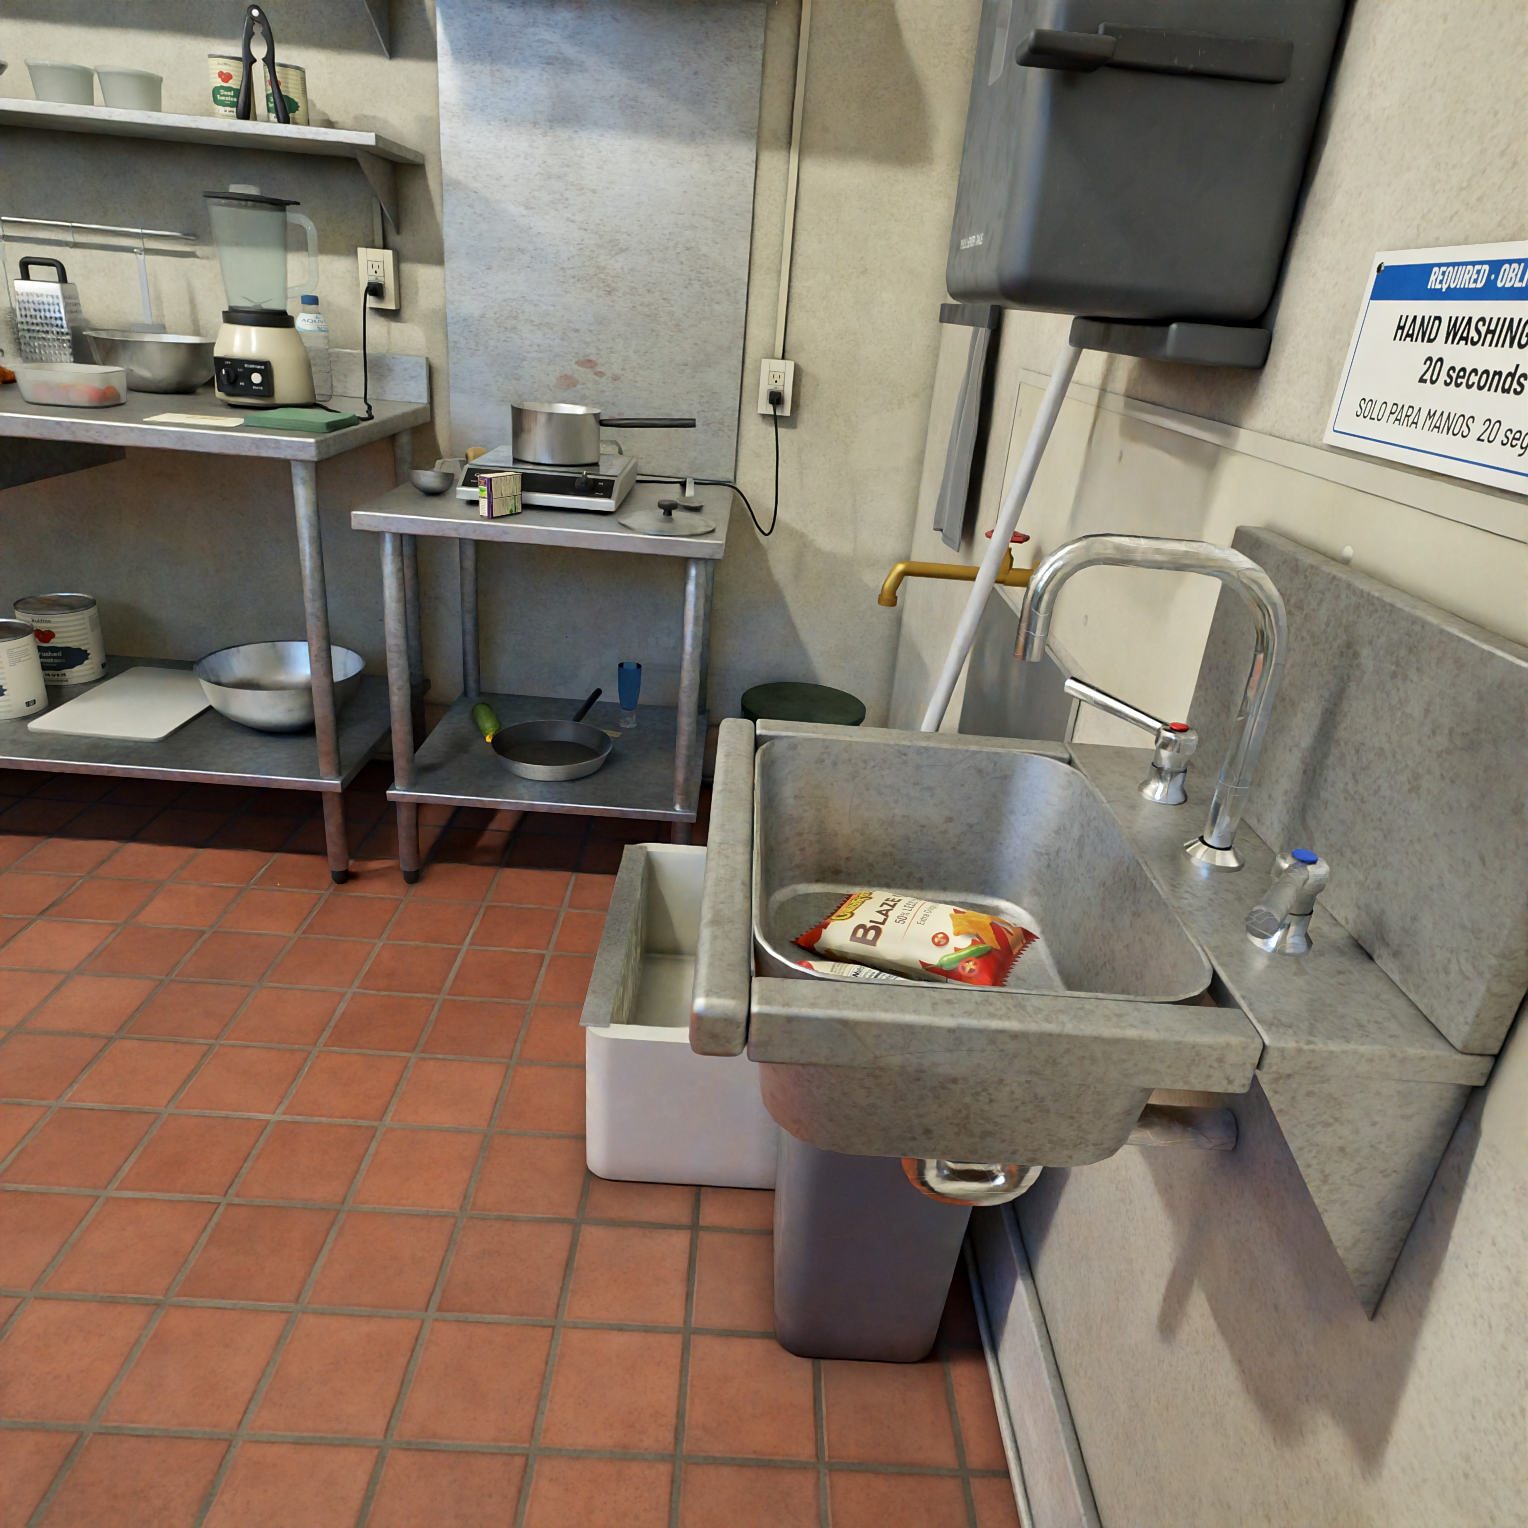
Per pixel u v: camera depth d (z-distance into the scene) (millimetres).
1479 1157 551
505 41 2157
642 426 2144
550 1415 1213
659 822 2587
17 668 2201
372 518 1878
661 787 2248
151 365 2108
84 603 2424
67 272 2334
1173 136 782
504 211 2280
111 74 2185
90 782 2530
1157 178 793
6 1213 1401
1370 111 725
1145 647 1048
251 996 1852
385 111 2214
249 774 2091
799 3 2141
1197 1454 826
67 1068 1655
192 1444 1151
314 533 1915
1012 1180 816
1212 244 811
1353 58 751
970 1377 1301
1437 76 654
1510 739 518
